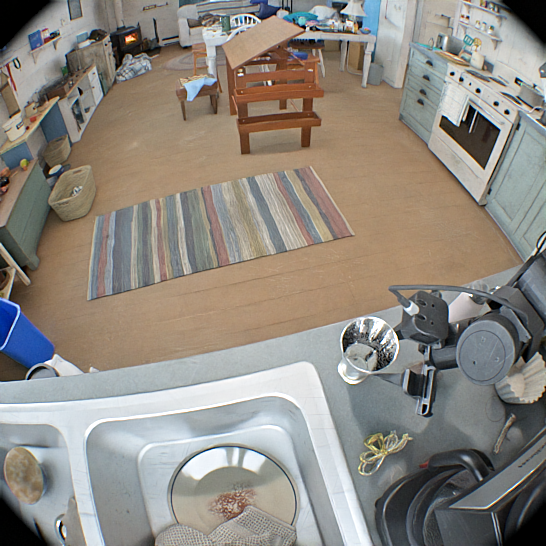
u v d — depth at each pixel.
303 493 0.517
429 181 2.237
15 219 1.506
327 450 0.403
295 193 2.092
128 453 0.514
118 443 0.481
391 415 0.431
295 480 0.535
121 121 2.939
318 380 0.466
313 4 5.283
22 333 1.141
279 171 2.249
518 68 1.564
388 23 2.967
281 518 0.475
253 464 0.546
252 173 2.236
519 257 1.799
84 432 0.400
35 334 1.243
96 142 2.697
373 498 0.355
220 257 1.776
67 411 0.417
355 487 0.367
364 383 0.465
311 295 1.638
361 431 0.420
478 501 0.139
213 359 0.490
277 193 2.092
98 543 0.285
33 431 0.429
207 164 2.319
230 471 0.540
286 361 0.489
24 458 0.471
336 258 1.778
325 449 0.404
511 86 1.694
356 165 2.313
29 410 0.404
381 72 3.323
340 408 0.443
